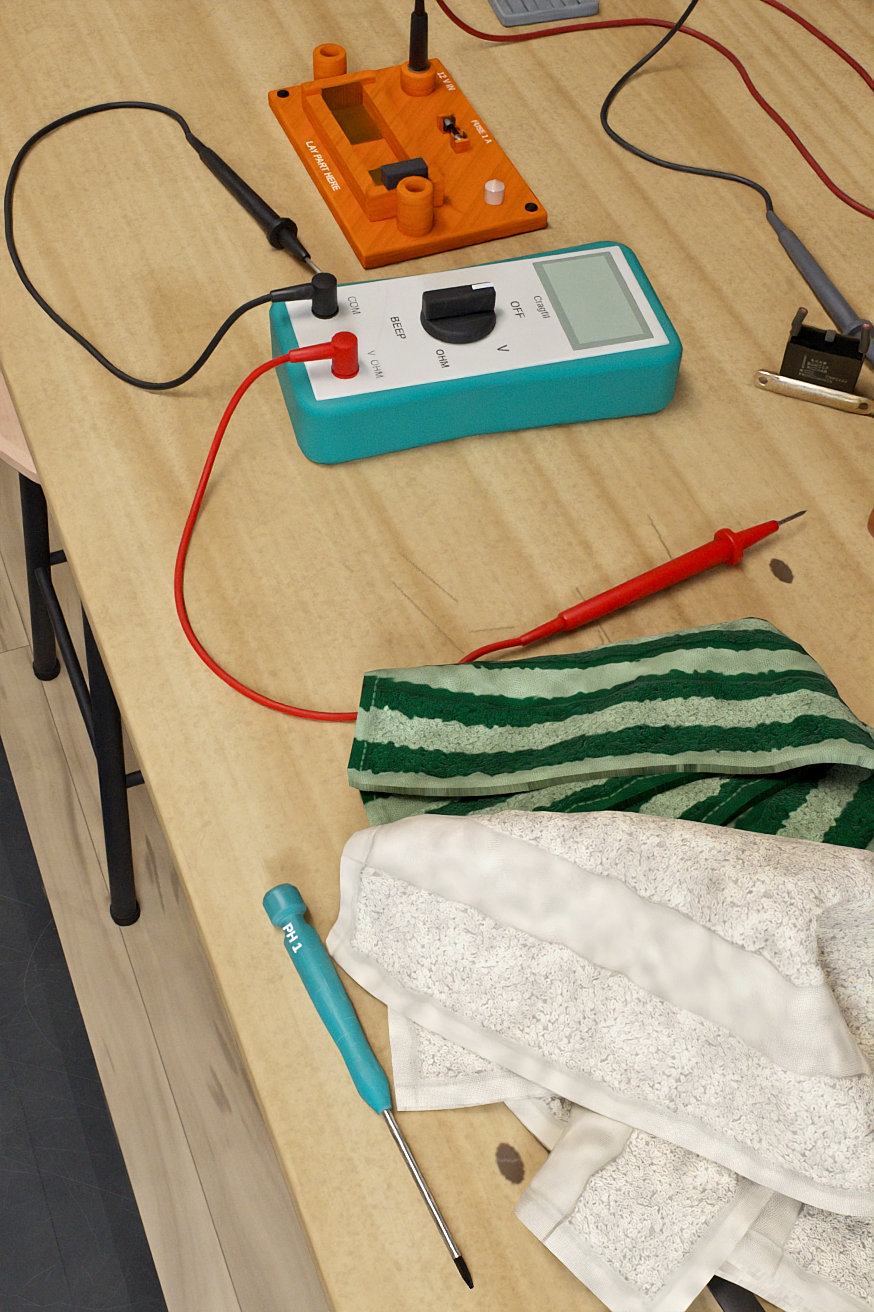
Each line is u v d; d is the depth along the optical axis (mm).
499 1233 499
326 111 826
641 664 597
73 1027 1357
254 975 550
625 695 584
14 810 1487
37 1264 1233
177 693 623
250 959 554
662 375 705
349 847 543
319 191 816
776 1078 468
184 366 737
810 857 480
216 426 713
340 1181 508
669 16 932
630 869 507
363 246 778
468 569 666
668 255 797
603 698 590
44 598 1410
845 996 514
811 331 722
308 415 676
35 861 1455
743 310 774
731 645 594
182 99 866
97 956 1400
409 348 694
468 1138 517
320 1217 500
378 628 646
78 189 815
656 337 704
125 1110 1316
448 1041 529
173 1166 1288
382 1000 537
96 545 668
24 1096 1315
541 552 674
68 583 1658
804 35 925
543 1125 512
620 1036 503
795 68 903
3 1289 1221
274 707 616
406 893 536
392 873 537
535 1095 514
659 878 500
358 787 580
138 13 916
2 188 813
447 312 695
